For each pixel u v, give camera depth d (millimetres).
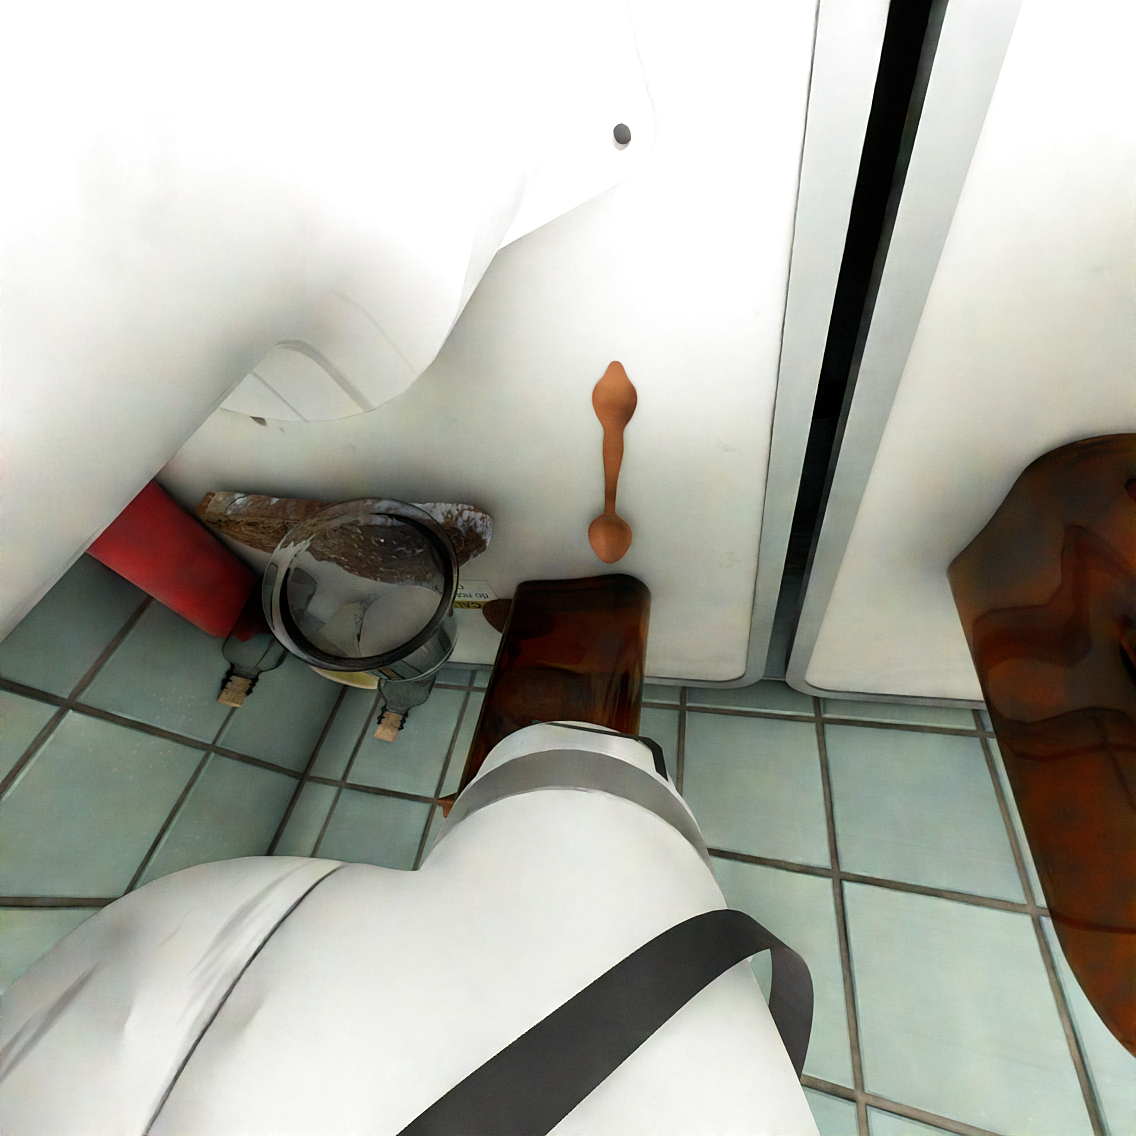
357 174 69
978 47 95
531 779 111
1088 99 100
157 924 65
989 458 174
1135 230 115
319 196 68
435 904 73
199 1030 54
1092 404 151
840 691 364
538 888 76
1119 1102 238
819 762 359
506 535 272
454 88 60
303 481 264
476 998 58
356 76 60
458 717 465
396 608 294
